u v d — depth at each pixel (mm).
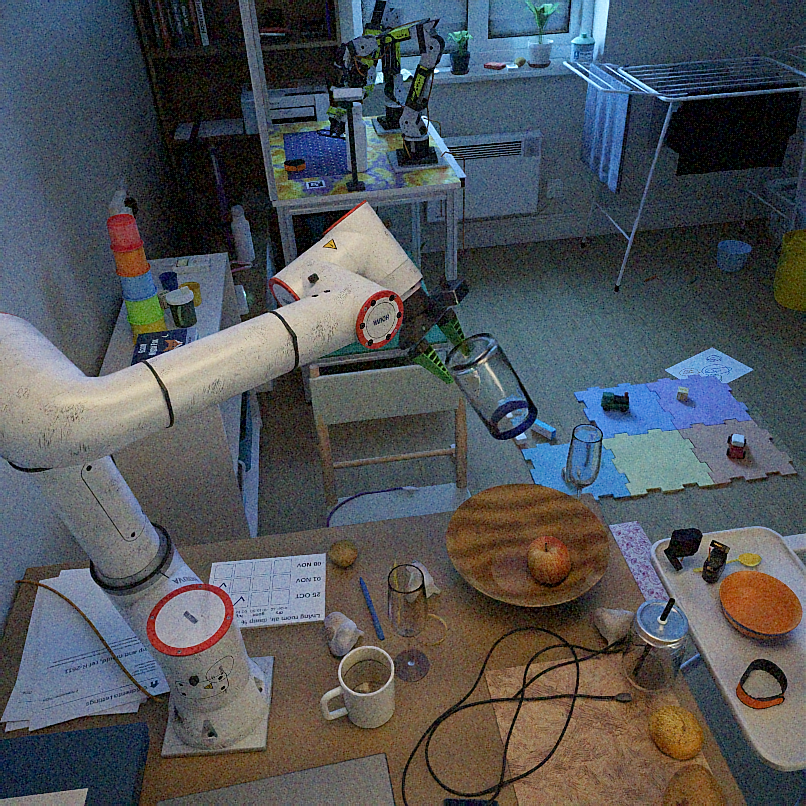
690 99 3051
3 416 720
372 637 1218
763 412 2809
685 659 1984
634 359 3128
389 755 1059
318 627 1238
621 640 1194
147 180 2821
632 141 3835
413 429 2813
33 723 1115
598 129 3398
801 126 3921
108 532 959
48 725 1112
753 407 2836
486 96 3590
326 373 3137
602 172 3403
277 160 2738
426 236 3969
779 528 2342
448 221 2579
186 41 3082
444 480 2580
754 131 3210
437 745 1068
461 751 1059
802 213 3620
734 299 3493
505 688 1132
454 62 3483
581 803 993
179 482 1997
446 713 1103
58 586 1325
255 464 2598
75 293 1854
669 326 3325
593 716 1090
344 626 1176
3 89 1558
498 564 1323
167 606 1012
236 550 1382
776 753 1027
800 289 3324
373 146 2821
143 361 786
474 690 1135
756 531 1345
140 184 2698
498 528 1363
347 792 997
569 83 3610
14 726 1116
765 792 1703
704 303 3475
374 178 2548
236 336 833
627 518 2402
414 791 1017
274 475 2637
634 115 3753
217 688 1011
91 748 1038
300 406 2958
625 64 3594
